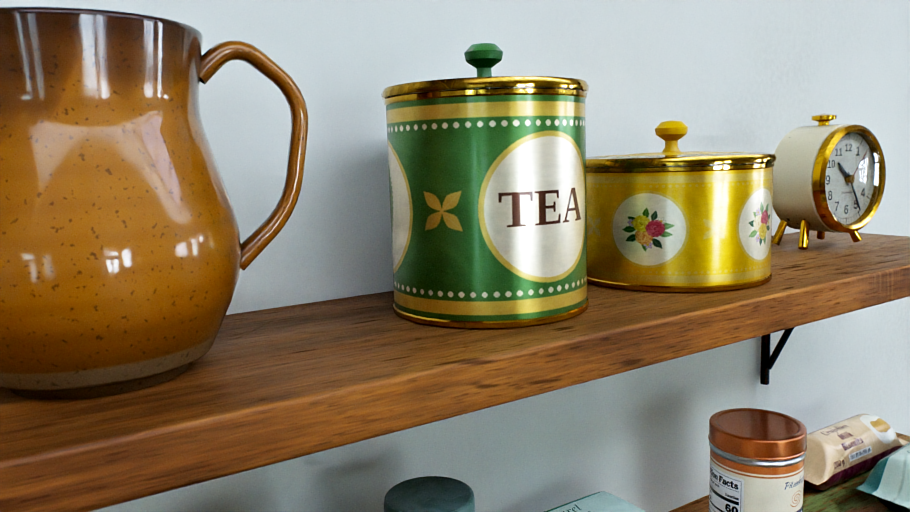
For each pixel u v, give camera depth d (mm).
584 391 693
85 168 300
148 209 312
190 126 344
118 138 309
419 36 562
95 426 292
